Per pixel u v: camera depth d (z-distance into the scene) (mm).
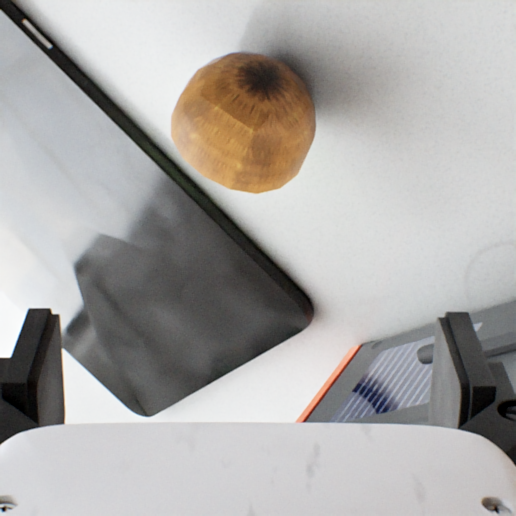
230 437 233
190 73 531
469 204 506
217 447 228
